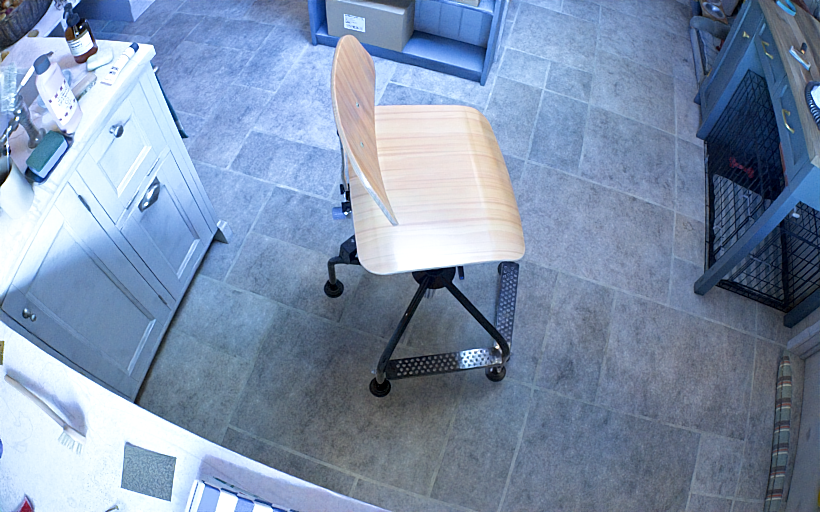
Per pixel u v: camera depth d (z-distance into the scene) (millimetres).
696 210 2064
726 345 1787
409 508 1520
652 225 2016
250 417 1628
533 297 1856
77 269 1127
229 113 2198
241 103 2226
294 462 1570
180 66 2341
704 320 1833
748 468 1559
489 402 1682
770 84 1474
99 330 1280
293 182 2040
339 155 2105
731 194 2094
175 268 1622
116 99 1054
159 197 1413
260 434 1605
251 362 1712
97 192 1117
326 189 2029
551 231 1982
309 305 1812
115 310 1339
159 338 1614
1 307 857
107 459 695
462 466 1585
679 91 2404
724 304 1866
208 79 2296
